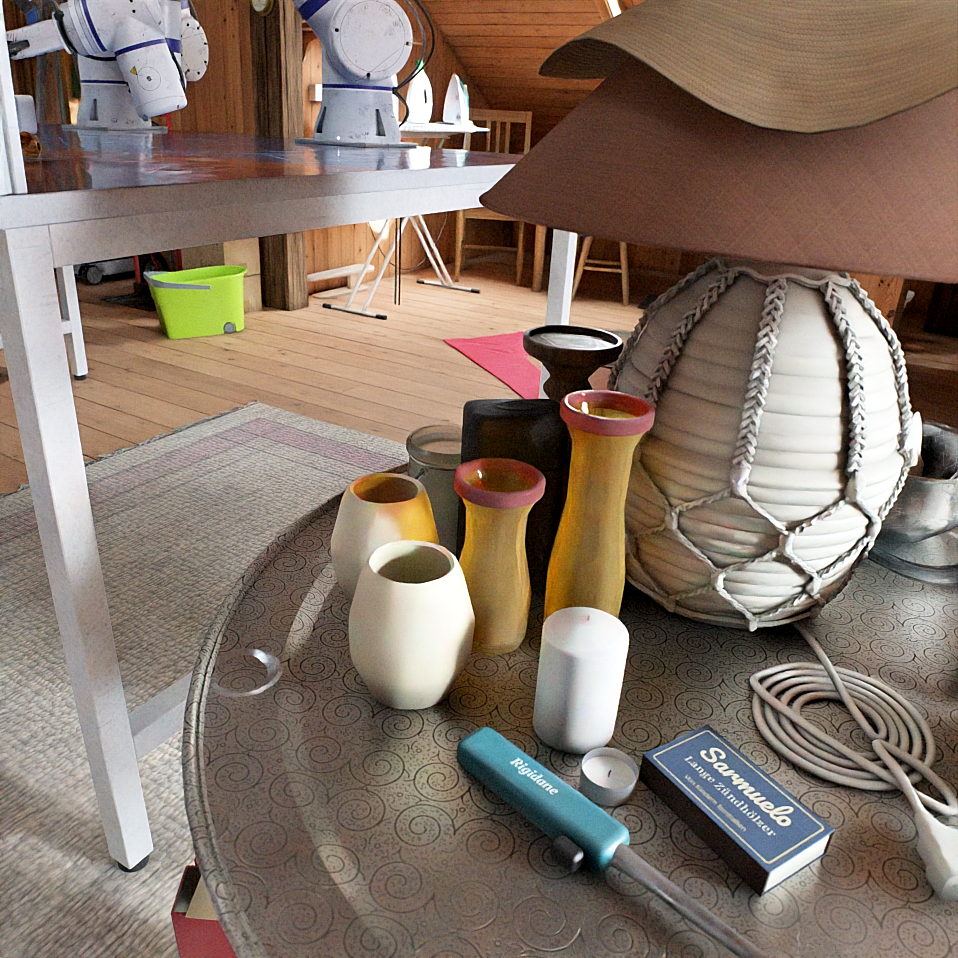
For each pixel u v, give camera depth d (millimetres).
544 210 522
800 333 597
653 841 497
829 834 486
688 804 505
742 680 649
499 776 515
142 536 1840
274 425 2511
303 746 556
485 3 4213
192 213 850
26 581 1643
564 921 443
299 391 2835
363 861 473
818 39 448
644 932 439
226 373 2979
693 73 455
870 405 607
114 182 796
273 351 3267
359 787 525
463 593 575
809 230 431
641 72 544
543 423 674
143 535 1845
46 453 772
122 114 2127
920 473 893
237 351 3244
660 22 484
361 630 566
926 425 916
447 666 571
